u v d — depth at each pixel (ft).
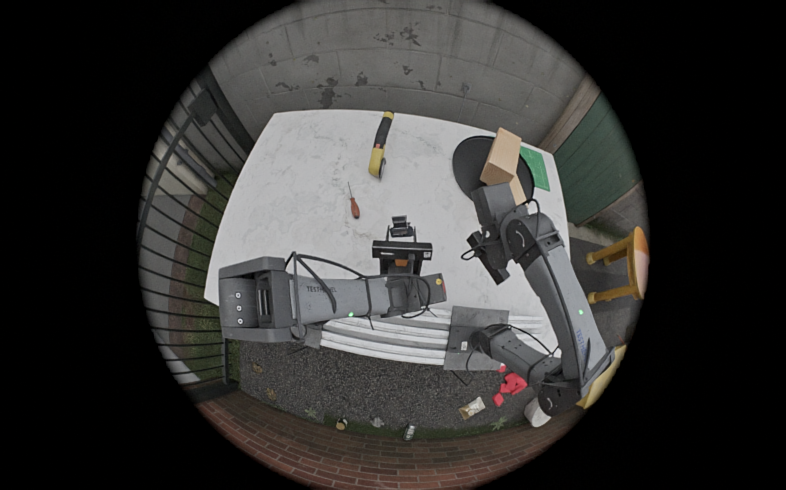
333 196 2.371
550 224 0.797
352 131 2.657
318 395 4.108
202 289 4.691
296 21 1.475
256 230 2.249
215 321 4.469
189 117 1.927
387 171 2.469
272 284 0.629
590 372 0.421
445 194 2.393
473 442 3.337
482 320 1.863
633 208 3.363
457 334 1.798
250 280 0.720
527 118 2.795
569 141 2.599
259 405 3.606
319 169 2.478
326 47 2.085
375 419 3.843
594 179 3.141
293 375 4.228
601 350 0.451
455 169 2.486
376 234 2.249
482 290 2.093
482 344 1.508
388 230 1.798
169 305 4.413
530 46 1.436
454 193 2.400
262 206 2.337
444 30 1.692
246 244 2.199
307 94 3.022
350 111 2.783
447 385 4.242
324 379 4.247
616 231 5.091
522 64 1.823
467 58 2.073
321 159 2.522
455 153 2.556
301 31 1.696
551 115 2.485
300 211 2.317
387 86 2.850
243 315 0.647
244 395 3.723
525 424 3.630
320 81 2.753
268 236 2.230
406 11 1.460
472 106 2.937
